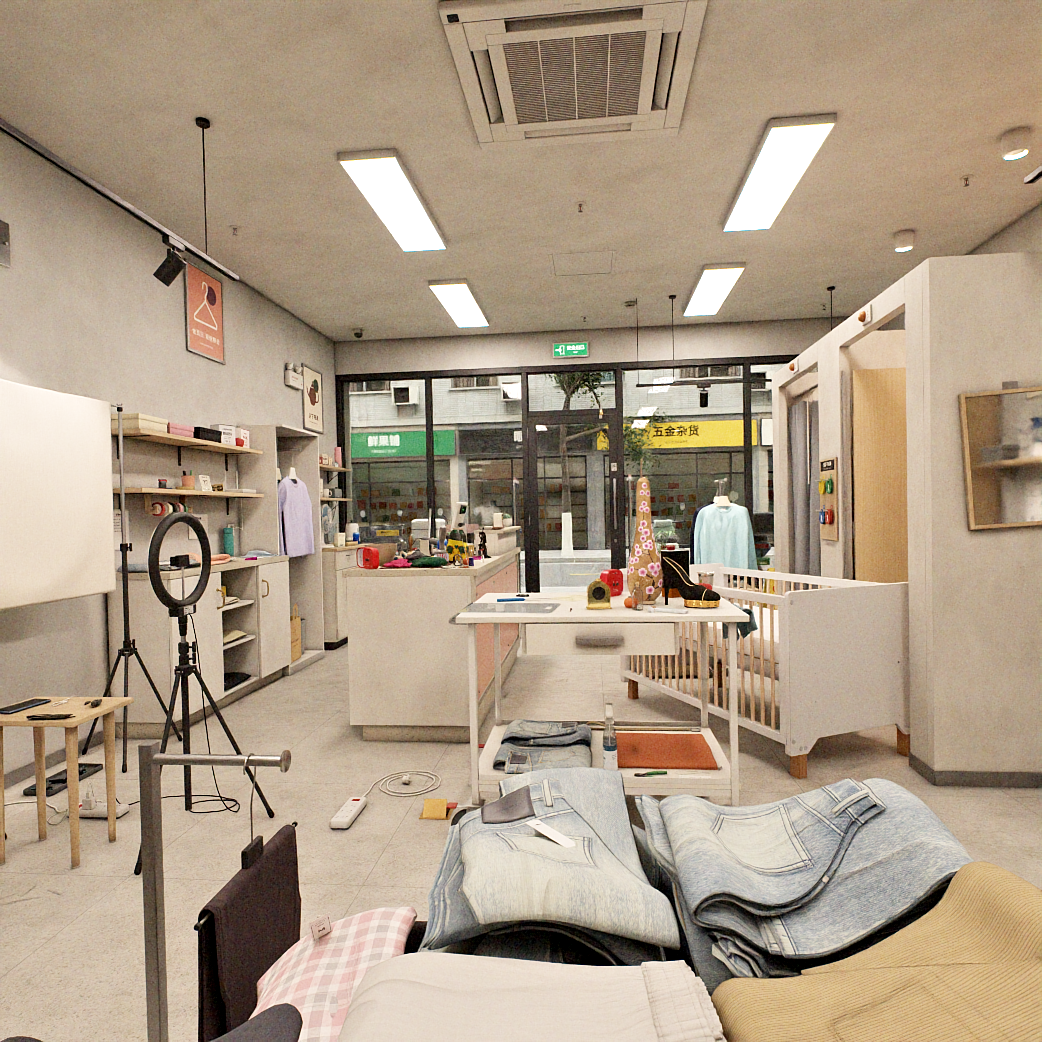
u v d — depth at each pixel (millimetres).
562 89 2894
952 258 2810
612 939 758
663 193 3923
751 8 2485
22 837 2561
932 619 2850
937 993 604
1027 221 4297
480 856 822
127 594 3418
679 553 2782
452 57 2716
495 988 657
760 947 770
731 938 771
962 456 2822
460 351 6948
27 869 2324
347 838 2497
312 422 6473
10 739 3077
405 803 2790
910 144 3447
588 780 1035
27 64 2702
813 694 2970
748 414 6676
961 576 2831
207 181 3669
